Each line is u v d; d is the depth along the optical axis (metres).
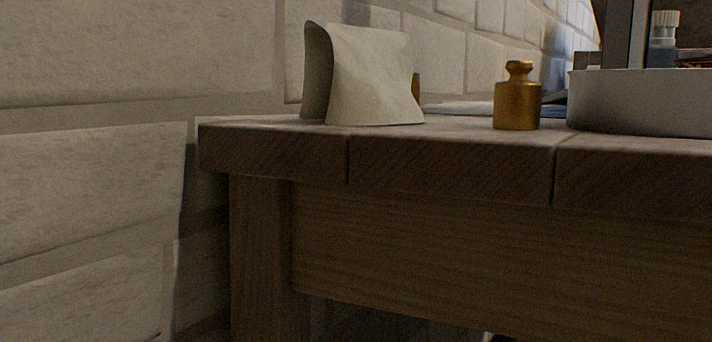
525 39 1.821
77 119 0.453
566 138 0.462
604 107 0.493
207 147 0.546
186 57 0.545
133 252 0.512
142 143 0.508
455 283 0.488
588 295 0.440
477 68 1.383
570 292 0.446
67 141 0.444
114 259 0.493
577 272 0.441
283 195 0.546
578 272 0.441
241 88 0.621
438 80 1.156
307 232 0.552
